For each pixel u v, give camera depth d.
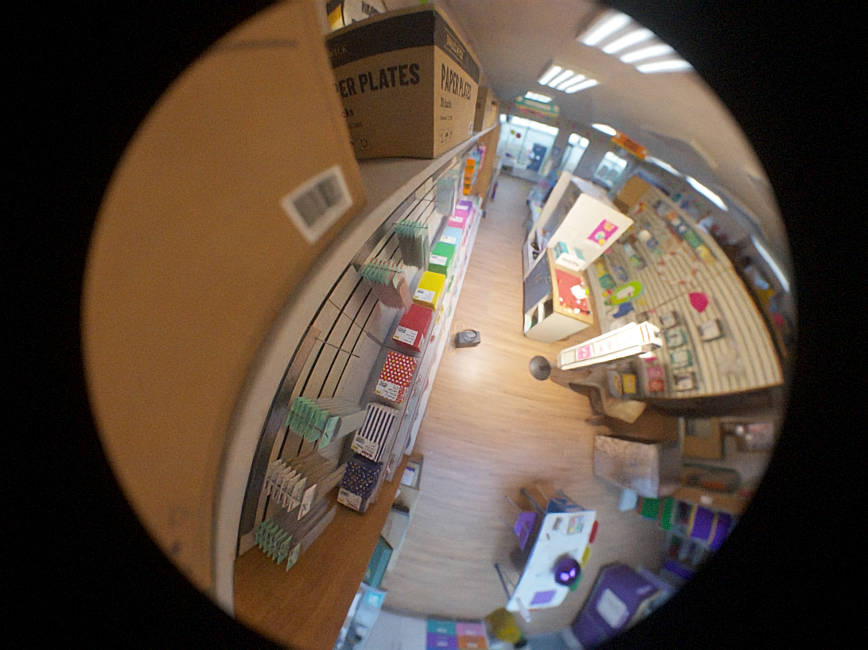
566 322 1.633
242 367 0.070
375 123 0.200
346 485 0.559
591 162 3.976
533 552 0.714
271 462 0.287
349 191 0.124
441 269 1.170
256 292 0.074
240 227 0.052
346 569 0.222
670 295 1.332
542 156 4.434
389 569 0.611
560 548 0.690
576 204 1.330
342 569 0.216
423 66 0.106
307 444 0.451
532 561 0.664
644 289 1.832
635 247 2.036
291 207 0.079
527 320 2.334
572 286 1.673
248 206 0.052
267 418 0.293
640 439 1.141
